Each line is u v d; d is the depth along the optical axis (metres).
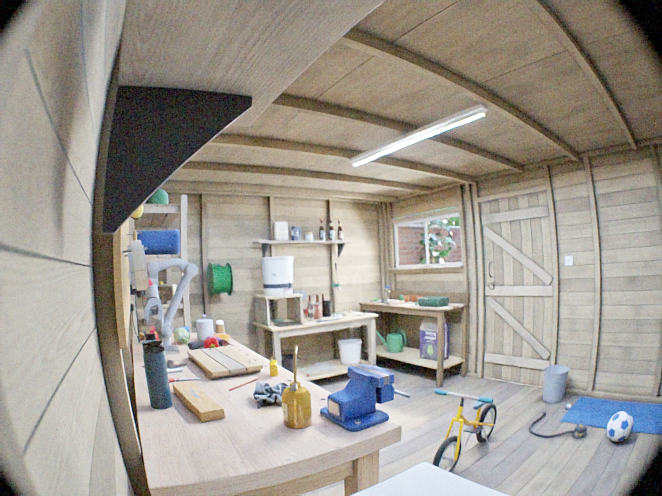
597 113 1.601
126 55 0.312
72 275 0.382
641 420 1.494
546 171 2.754
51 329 0.249
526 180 3.007
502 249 3.304
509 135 2.231
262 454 0.682
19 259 0.173
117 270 0.613
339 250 4.428
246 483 0.593
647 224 1.900
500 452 1.854
